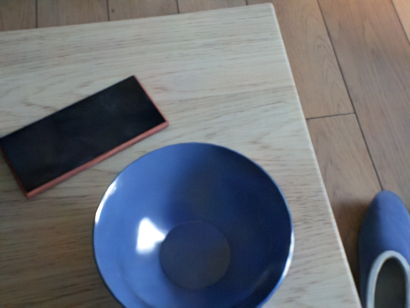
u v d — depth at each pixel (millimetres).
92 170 519
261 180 444
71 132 529
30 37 603
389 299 858
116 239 441
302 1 1202
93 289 461
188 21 613
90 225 490
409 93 1073
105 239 425
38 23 1180
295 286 460
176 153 458
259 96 559
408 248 861
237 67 579
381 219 882
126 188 448
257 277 433
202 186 478
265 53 588
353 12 1183
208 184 477
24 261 475
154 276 451
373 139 1022
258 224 457
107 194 433
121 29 608
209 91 564
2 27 1175
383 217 884
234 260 461
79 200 503
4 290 463
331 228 485
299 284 460
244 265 452
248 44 595
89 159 513
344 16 1178
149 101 546
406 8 1184
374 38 1145
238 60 584
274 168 516
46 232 488
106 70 579
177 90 565
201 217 482
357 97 1071
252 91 563
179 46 595
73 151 518
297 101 556
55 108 555
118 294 394
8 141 525
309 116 1050
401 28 1156
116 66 582
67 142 523
